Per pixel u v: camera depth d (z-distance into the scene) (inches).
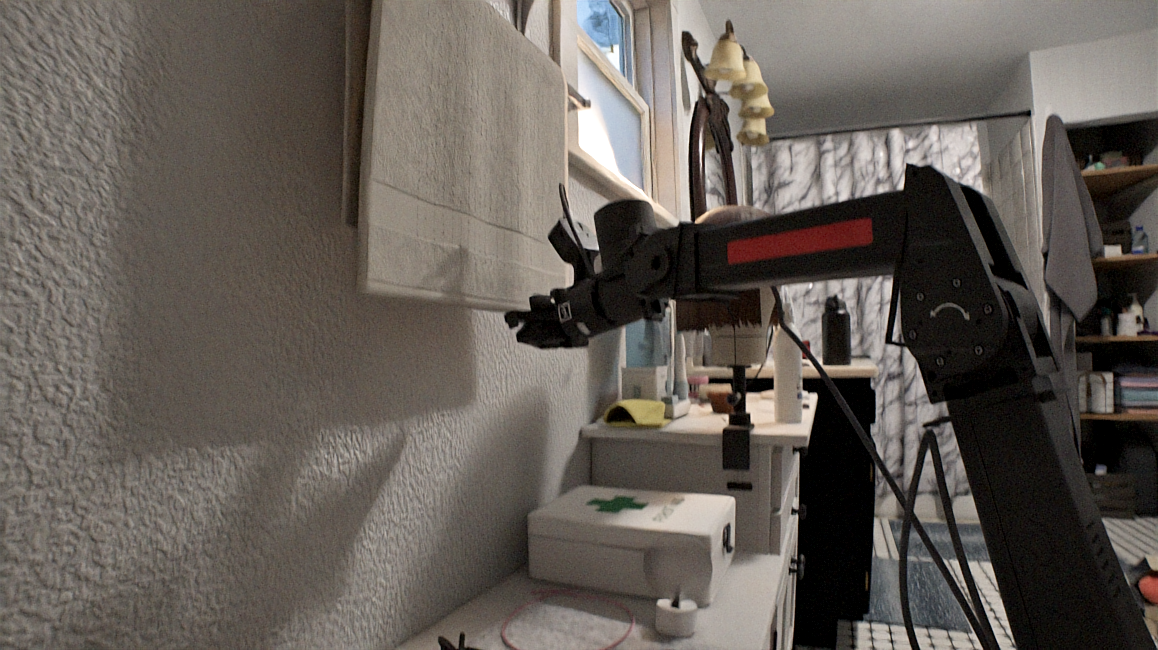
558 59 37.93
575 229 22.23
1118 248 106.02
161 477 14.51
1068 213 90.90
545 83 29.51
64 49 12.44
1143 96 91.18
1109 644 9.19
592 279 23.73
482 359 29.96
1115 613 9.28
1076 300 89.15
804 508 47.80
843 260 13.93
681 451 39.76
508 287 25.60
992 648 10.34
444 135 21.57
